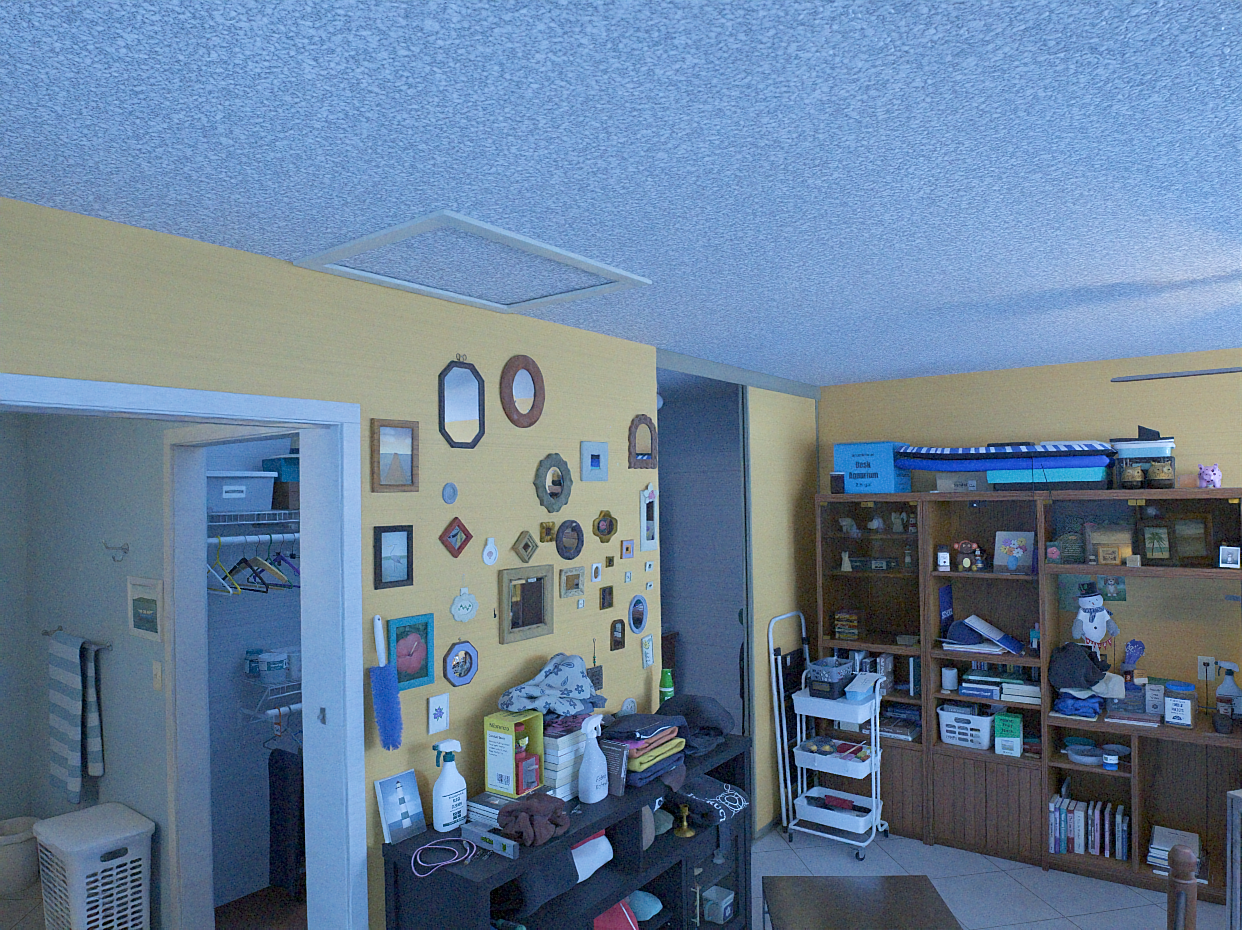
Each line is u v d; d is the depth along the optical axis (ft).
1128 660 12.924
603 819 8.084
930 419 15.167
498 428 9.103
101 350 5.831
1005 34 3.650
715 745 10.230
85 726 11.177
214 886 11.658
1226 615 12.318
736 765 10.591
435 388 8.388
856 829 13.140
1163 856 11.643
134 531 10.605
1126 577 13.174
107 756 11.127
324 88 4.069
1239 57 3.803
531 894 7.547
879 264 7.529
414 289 8.000
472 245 6.810
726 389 16.786
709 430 18.078
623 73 3.998
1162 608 12.851
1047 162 5.137
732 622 17.653
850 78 4.067
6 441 13.082
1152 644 12.924
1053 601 13.177
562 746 8.493
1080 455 12.267
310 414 7.164
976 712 13.620
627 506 11.016
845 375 14.960
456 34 3.616
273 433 8.504
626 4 3.415
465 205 5.818
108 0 3.247
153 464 10.274
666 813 9.869
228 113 4.298
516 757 8.312
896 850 13.296
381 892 7.620
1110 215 6.159
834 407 16.321
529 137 4.715
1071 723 12.187
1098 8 3.428
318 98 4.171
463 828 7.559
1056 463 12.380
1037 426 14.042
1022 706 12.711
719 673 17.827
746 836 10.506
